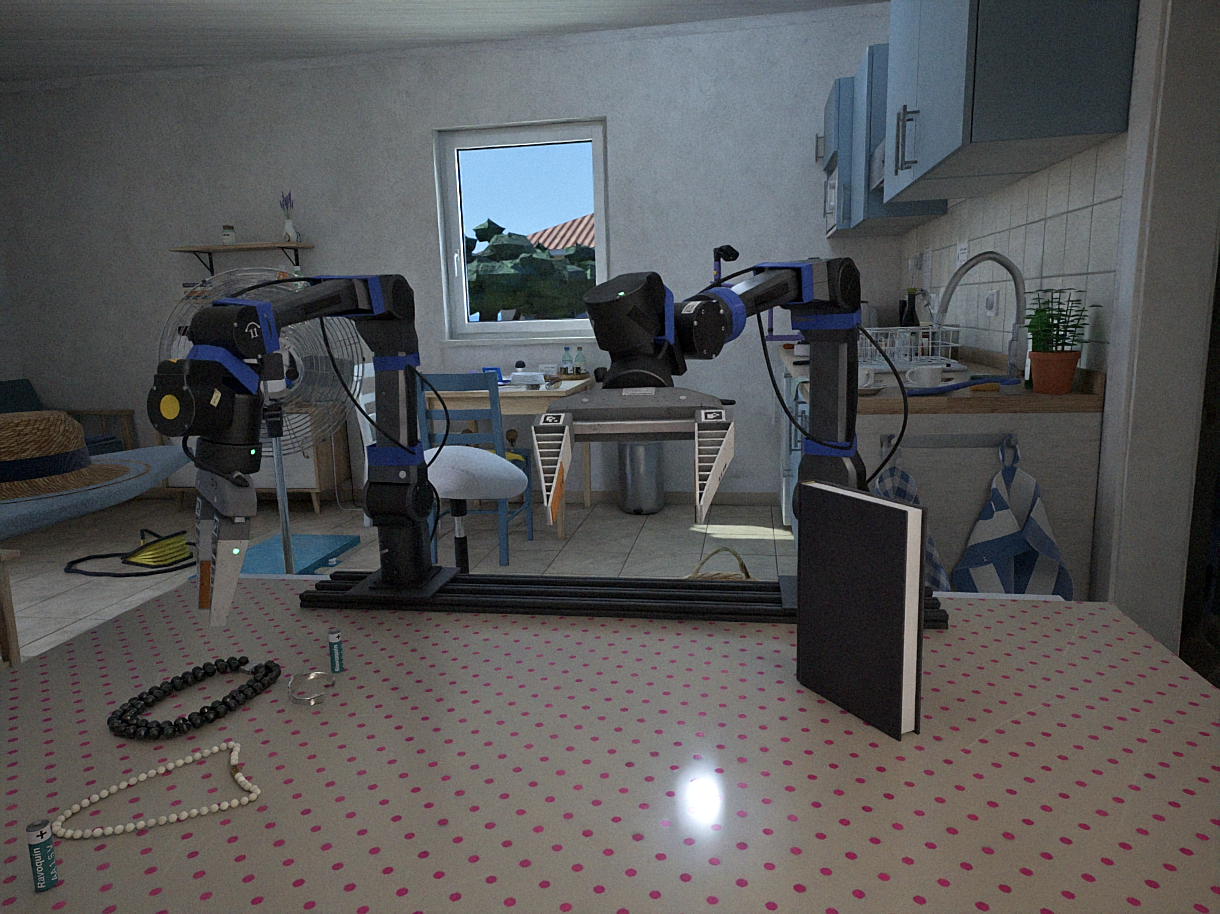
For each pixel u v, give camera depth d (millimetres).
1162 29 1559
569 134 4497
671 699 857
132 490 1290
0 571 2380
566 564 3637
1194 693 841
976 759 731
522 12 3964
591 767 736
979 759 731
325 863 621
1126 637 980
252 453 856
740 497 4605
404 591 1140
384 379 1135
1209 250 1601
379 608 1144
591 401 657
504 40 4351
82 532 4492
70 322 5166
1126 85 1688
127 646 1050
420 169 4600
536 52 4376
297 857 629
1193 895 564
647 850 622
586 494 4663
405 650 1005
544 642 1014
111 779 747
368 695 890
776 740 771
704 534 4044
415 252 4691
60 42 4243
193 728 833
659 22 4162
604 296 693
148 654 1022
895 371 963
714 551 2457
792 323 1020
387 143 4606
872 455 1908
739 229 4354
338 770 746
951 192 2586
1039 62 1707
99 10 3822
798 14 4089
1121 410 1694
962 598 1119
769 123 4234
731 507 4564
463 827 657
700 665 936
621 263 4496
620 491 4495
